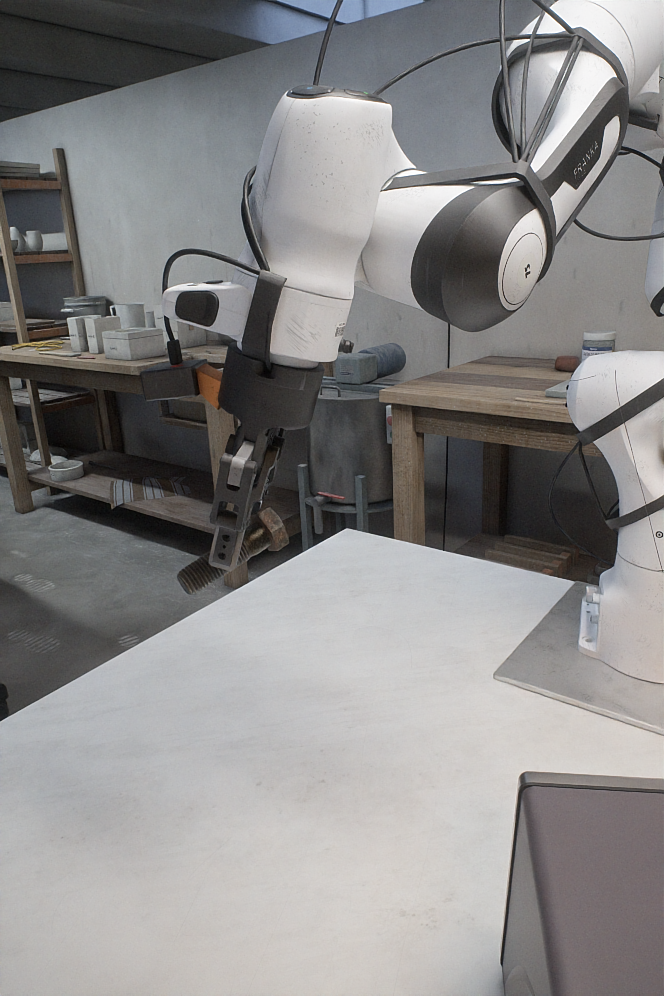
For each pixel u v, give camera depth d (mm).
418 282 499
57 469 3675
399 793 719
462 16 2276
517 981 429
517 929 453
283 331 489
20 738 831
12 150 3984
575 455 2460
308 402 530
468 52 2296
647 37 603
